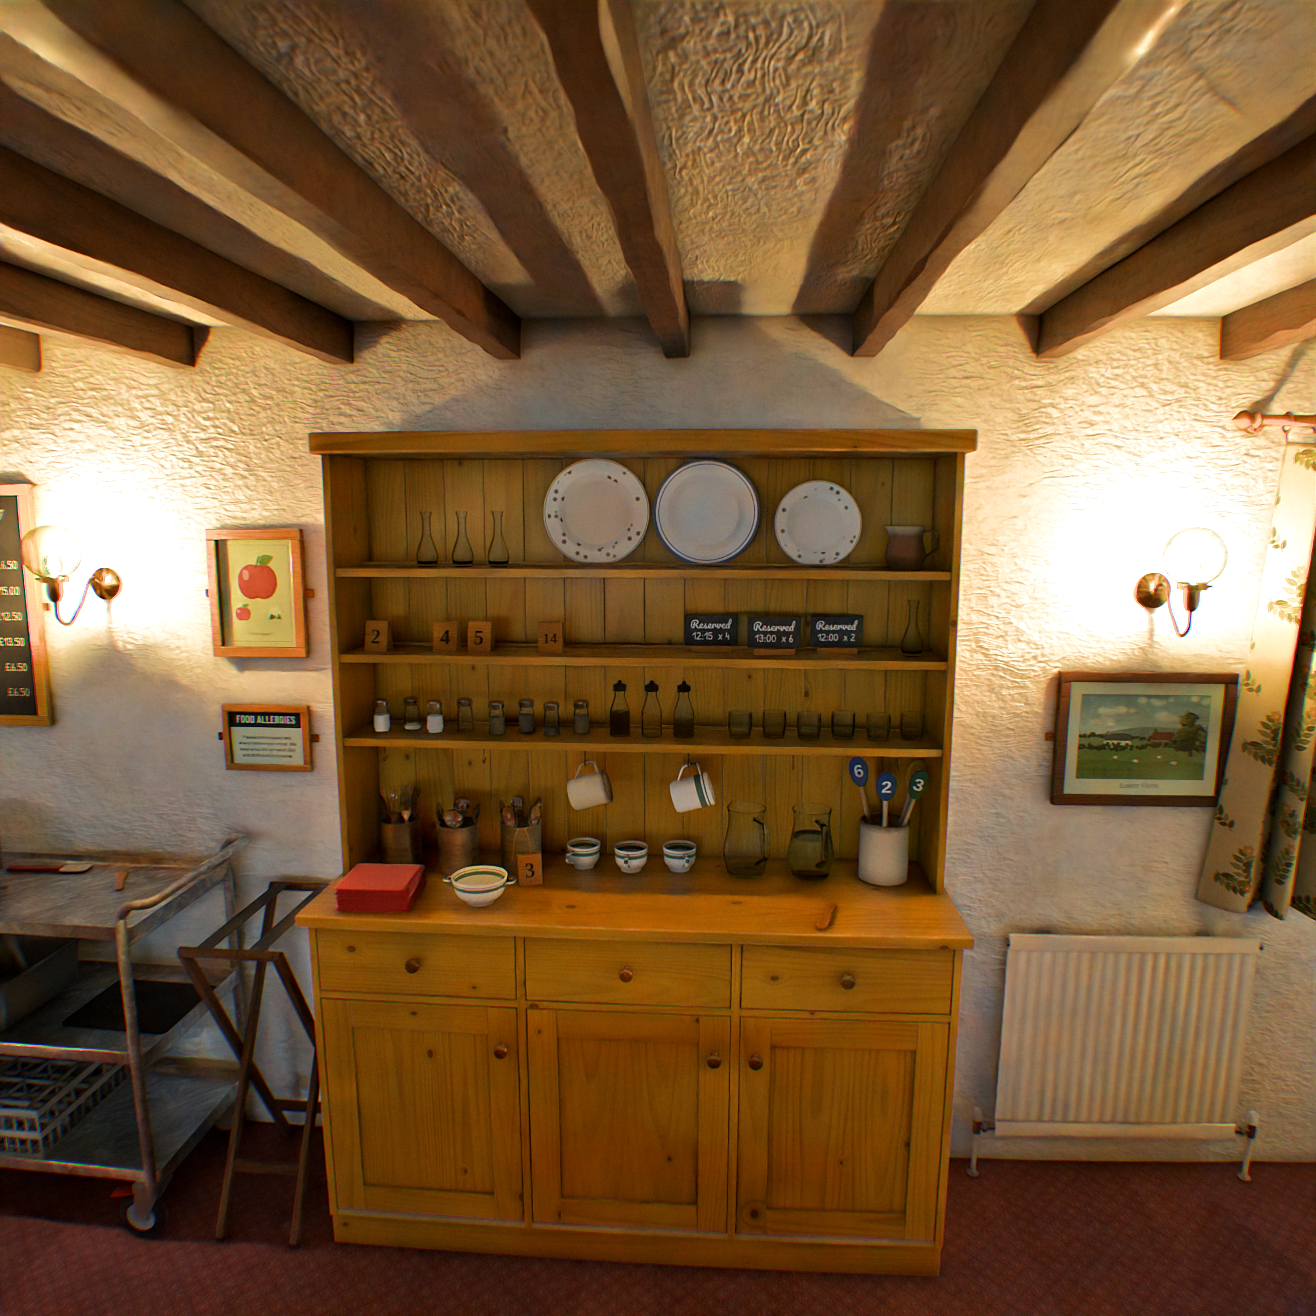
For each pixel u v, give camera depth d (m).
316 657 2.530
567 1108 2.182
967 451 2.069
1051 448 2.314
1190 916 2.466
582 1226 2.219
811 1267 2.205
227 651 2.513
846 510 2.336
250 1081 2.695
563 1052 2.161
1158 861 2.450
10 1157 2.265
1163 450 2.297
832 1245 2.192
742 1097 2.138
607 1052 2.153
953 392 2.312
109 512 2.508
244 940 2.669
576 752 2.496
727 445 2.098
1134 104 1.102
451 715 2.508
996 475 2.334
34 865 2.547
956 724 2.433
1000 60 1.001
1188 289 1.577
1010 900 2.496
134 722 2.592
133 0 0.798
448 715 2.506
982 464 2.332
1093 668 2.388
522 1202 2.221
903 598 2.376
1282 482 2.196
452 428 2.411
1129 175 1.333
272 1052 2.719
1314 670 2.203
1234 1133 2.552
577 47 0.782
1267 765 2.273
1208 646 2.358
